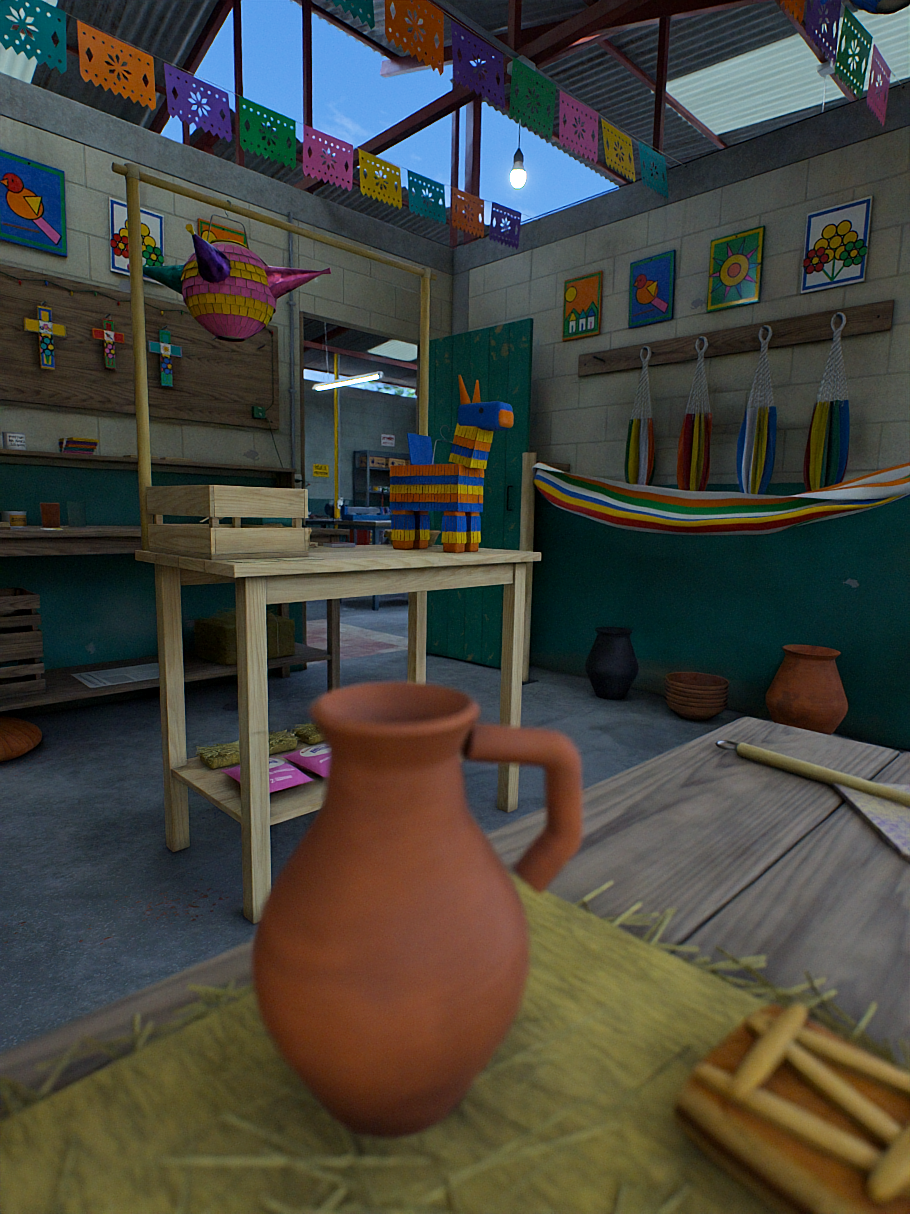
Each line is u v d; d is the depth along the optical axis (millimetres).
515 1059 290
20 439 2921
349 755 241
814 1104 242
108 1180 235
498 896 254
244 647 1544
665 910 425
